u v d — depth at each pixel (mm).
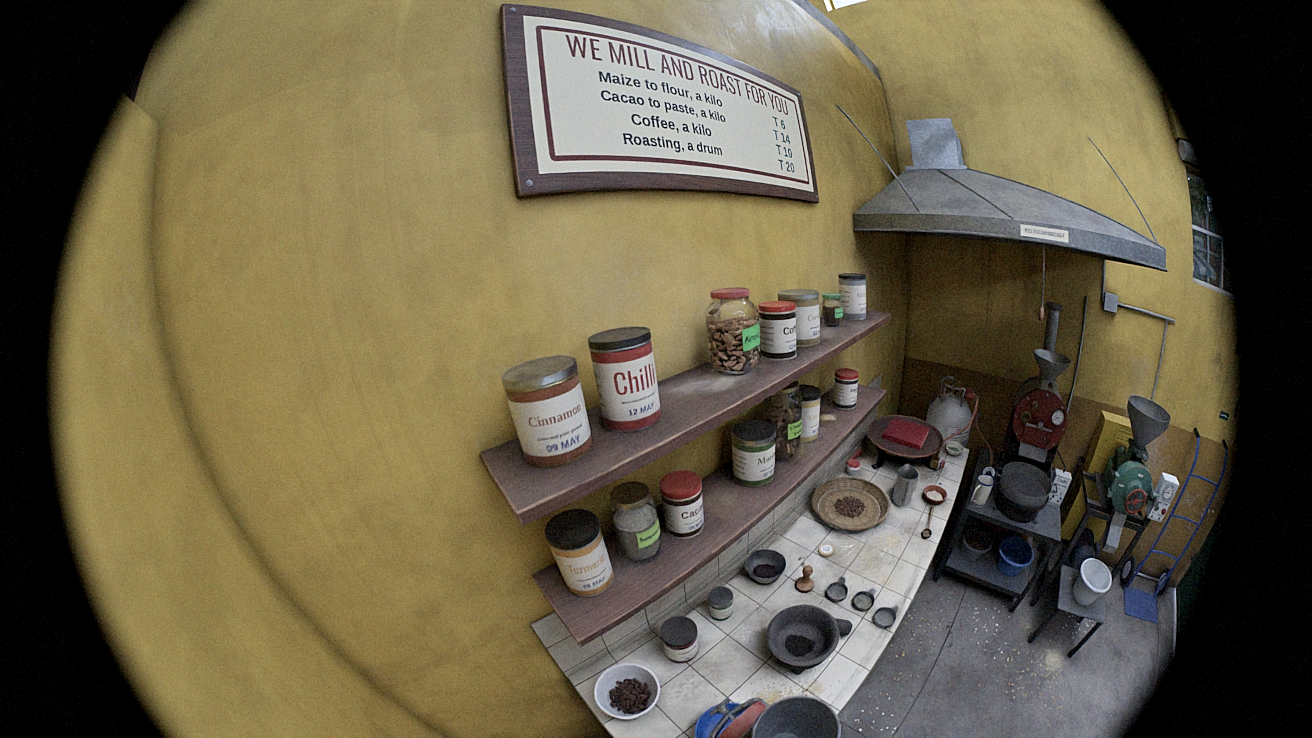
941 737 664
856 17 1270
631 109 581
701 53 638
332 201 350
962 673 907
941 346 1836
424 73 365
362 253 402
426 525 536
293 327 355
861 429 1681
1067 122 585
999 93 865
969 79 971
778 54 826
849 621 780
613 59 527
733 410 623
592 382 690
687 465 901
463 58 391
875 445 1514
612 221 642
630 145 602
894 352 1898
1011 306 1354
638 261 695
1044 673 579
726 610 923
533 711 765
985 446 1685
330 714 263
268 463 348
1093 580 610
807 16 898
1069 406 1113
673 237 733
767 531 1244
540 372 490
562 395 486
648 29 545
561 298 617
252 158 236
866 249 1382
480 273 523
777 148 858
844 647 741
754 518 764
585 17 463
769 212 910
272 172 269
